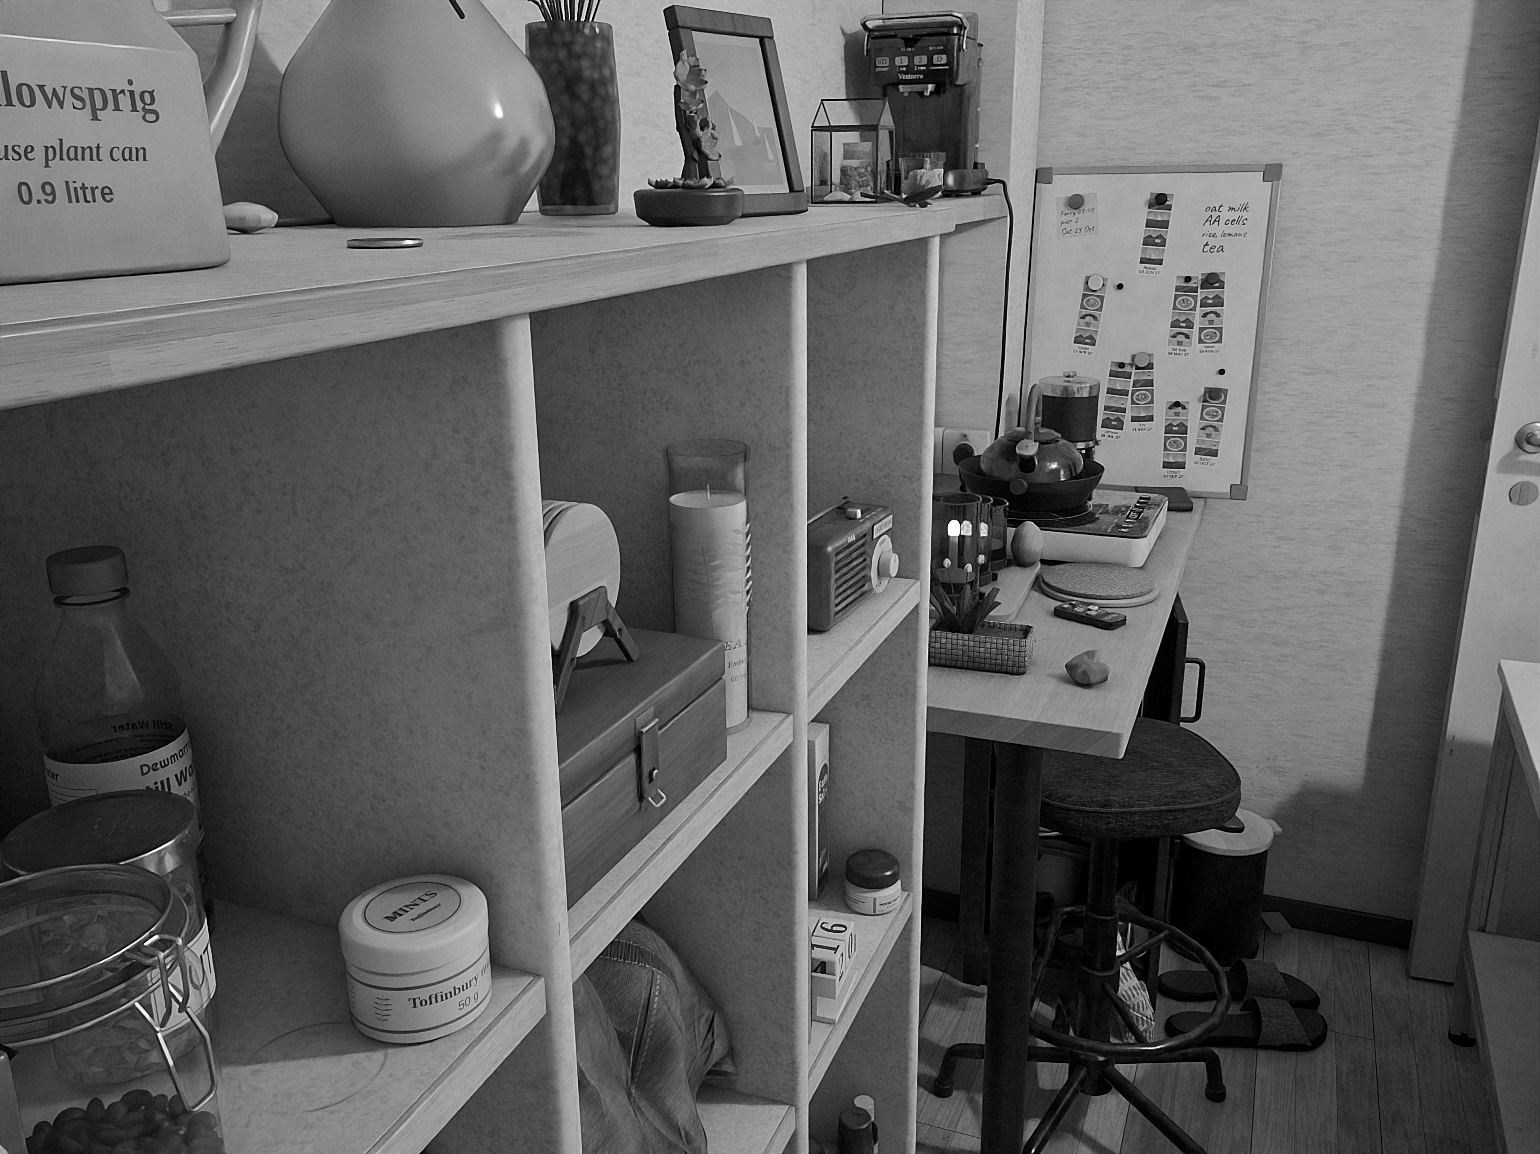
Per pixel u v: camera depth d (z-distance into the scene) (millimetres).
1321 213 2342
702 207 870
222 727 710
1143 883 2560
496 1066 638
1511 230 2244
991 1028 1840
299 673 678
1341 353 2393
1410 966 2542
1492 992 2120
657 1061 952
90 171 473
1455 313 2309
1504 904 2451
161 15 505
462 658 636
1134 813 1823
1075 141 2458
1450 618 2451
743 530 918
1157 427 2490
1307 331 2403
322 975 677
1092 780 1884
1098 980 2050
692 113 912
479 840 665
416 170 870
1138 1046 1899
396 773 673
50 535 716
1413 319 2335
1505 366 2196
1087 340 2509
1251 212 2366
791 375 917
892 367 1260
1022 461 2115
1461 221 2267
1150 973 2400
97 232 478
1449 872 2465
